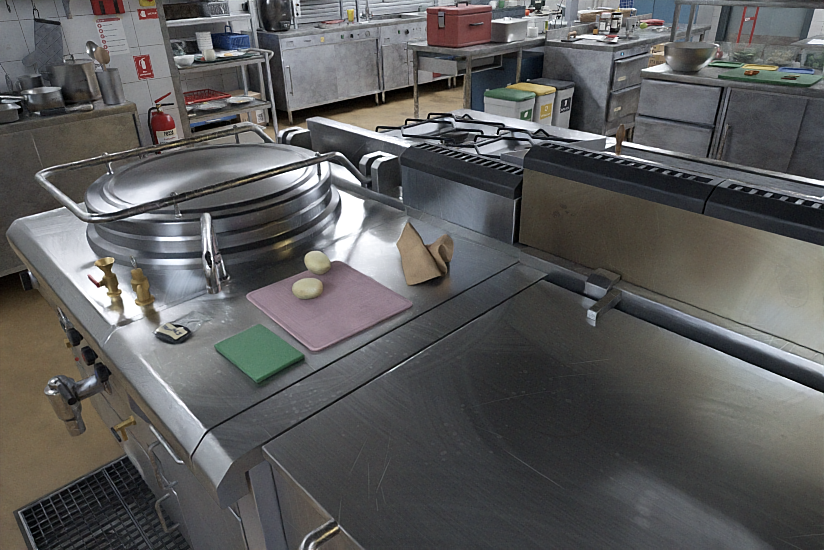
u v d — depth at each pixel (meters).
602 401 0.926
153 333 1.120
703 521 0.727
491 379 0.982
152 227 1.338
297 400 0.948
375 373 1.005
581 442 0.850
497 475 0.800
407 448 0.849
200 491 1.167
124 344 1.109
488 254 1.392
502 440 0.858
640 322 1.120
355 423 0.898
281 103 6.097
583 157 1.201
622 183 1.124
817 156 3.039
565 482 0.787
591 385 0.961
